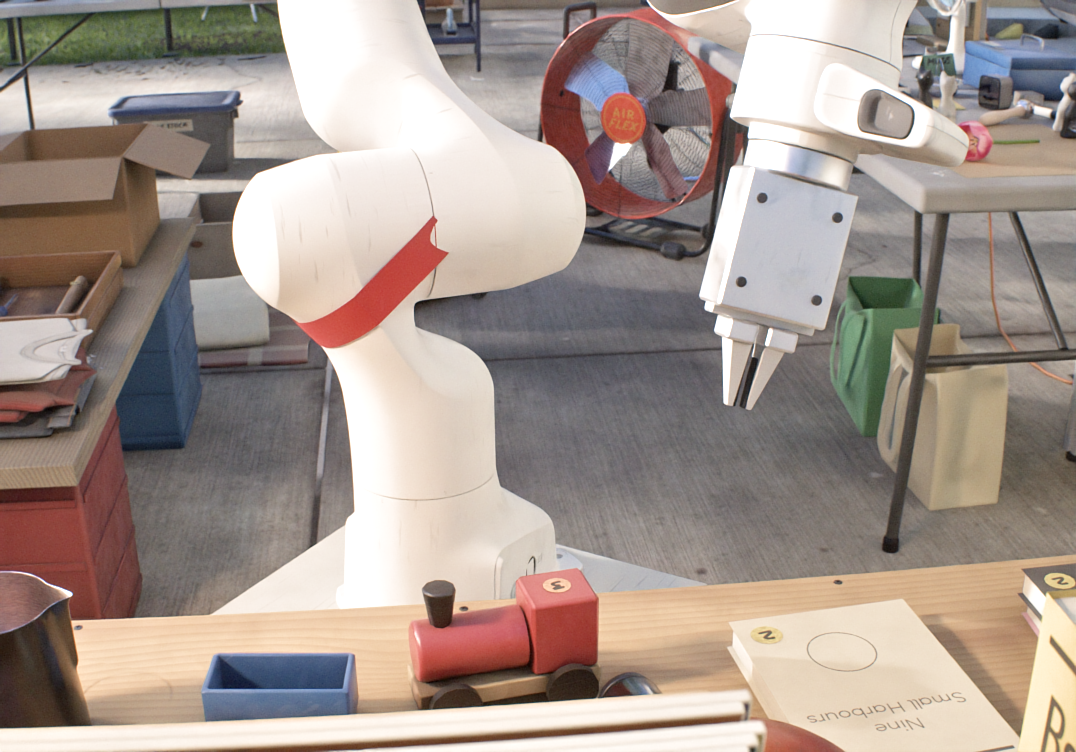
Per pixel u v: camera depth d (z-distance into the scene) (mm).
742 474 2881
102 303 2510
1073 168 2276
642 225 4719
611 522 2687
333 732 321
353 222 906
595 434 3083
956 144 717
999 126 2609
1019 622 948
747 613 970
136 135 3090
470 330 3736
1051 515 2679
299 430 3116
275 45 8887
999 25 9384
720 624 957
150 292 2685
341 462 2955
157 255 2927
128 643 935
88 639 938
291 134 6264
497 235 944
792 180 747
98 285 2483
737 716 329
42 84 7868
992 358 2429
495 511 1045
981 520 2667
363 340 942
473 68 7992
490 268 957
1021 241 2588
